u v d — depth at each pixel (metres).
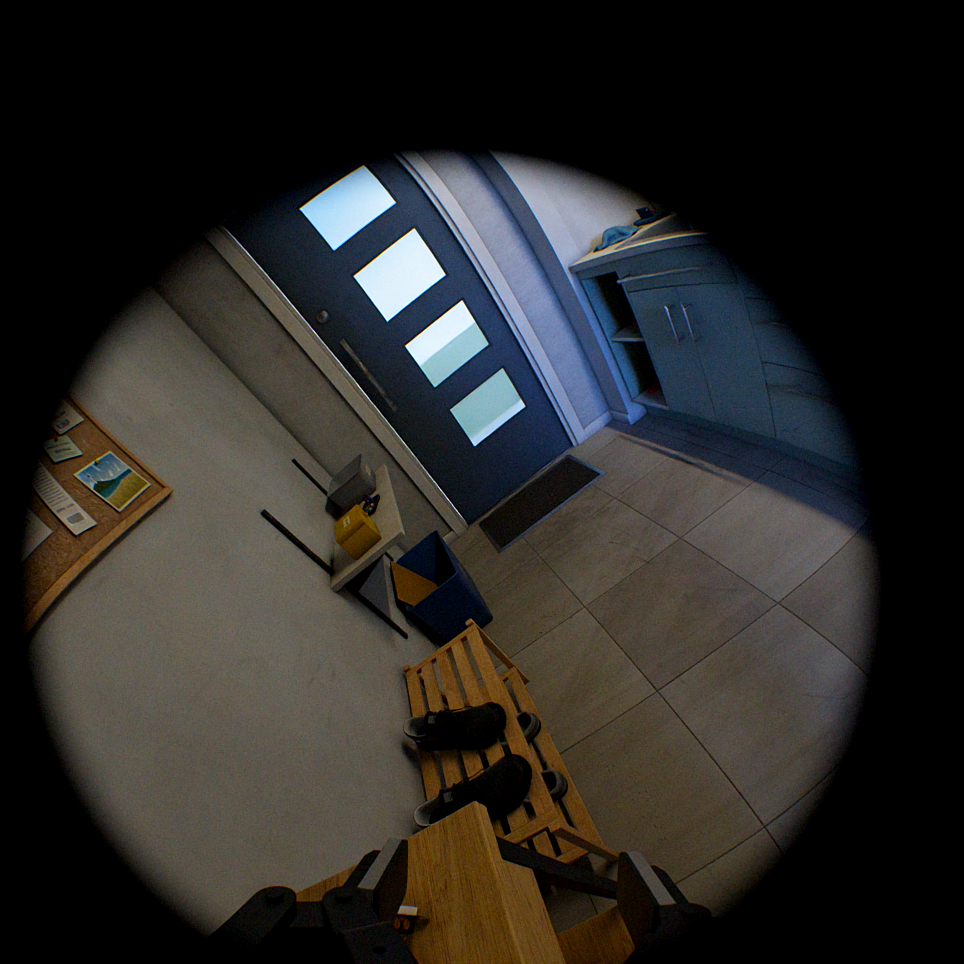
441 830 0.375
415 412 2.027
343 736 0.813
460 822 0.369
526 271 1.747
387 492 1.510
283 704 0.721
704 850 0.780
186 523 0.793
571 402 2.154
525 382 2.063
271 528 1.124
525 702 1.221
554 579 1.678
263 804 0.542
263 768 0.586
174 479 0.843
